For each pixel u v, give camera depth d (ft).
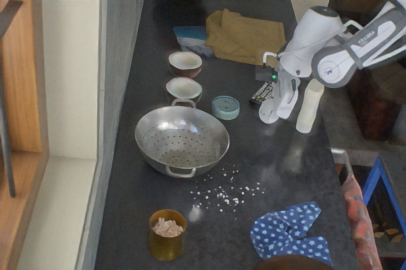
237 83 5.466
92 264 3.454
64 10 2.818
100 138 3.453
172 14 6.383
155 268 3.662
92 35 2.915
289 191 4.400
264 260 3.567
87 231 3.076
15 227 2.734
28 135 3.085
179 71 5.213
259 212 4.183
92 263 3.449
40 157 3.157
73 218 3.090
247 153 4.685
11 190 2.846
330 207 4.321
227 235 3.968
